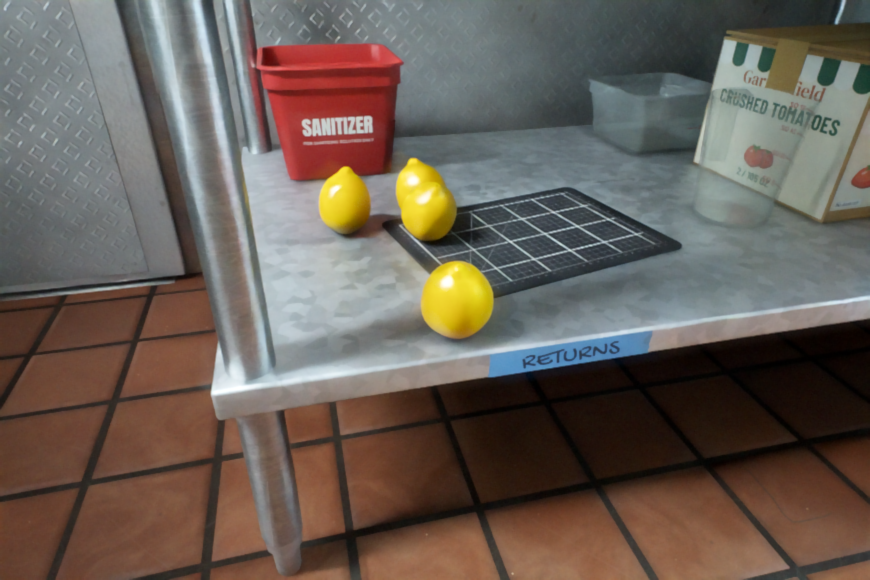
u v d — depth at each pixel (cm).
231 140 38.1
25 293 109.2
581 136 107.9
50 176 99.0
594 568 62.0
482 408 83.2
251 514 67.6
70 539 65.0
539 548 63.9
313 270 62.5
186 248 113.6
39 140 95.9
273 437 50.4
